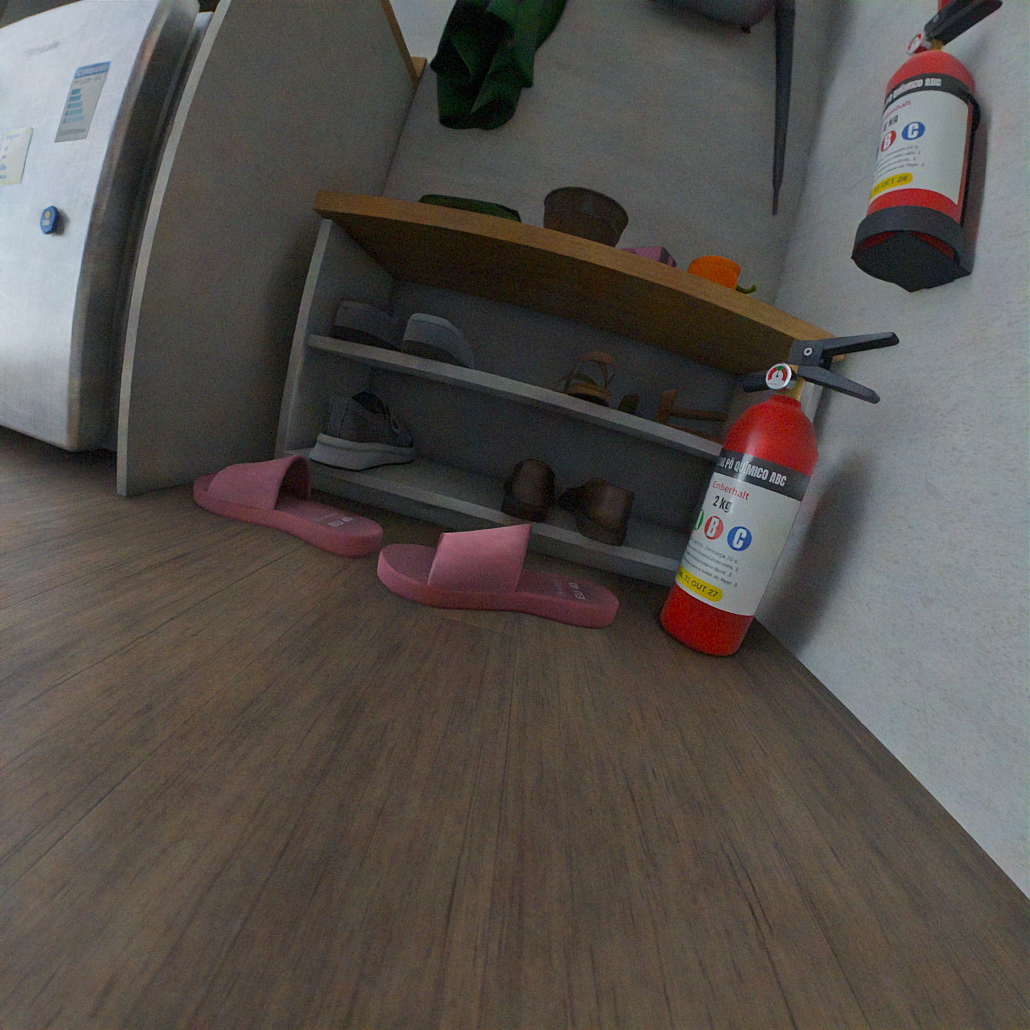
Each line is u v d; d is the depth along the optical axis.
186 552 0.326
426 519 0.630
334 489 0.626
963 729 0.236
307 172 0.494
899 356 0.400
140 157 0.300
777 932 0.136
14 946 0.058
